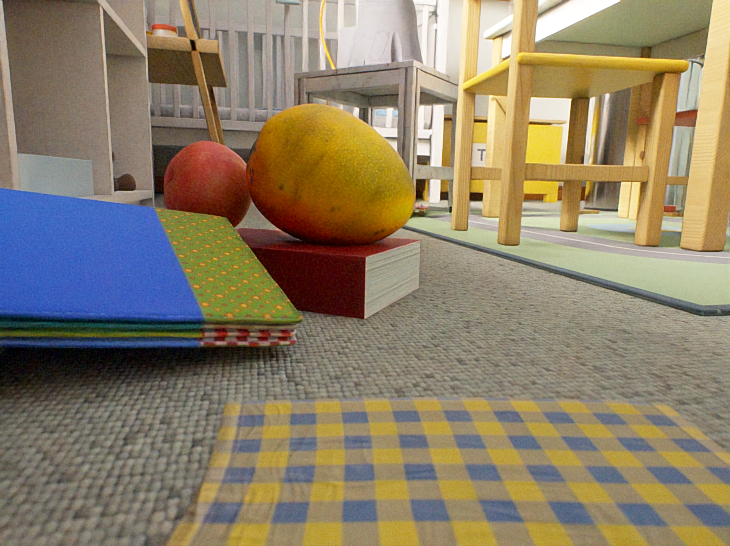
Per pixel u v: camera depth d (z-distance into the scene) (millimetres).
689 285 516
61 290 244
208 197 460
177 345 259
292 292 398
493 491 170
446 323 372
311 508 159
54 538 145
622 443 204
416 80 1326
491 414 225
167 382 254
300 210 412
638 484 176
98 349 300
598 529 153
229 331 275
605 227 1217
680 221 1492
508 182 793
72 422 212
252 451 190
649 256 725
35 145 930
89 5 911
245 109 2343
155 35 1455
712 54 762
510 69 783
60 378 257
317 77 1469
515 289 499
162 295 267
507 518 157
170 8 2164
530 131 2890
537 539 148
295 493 166
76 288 250
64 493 165
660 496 170
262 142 423
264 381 258
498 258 704
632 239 953
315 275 388
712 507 165
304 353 301
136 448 193
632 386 264
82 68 925
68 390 243
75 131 939
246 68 2975
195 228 370
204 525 150
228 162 471
